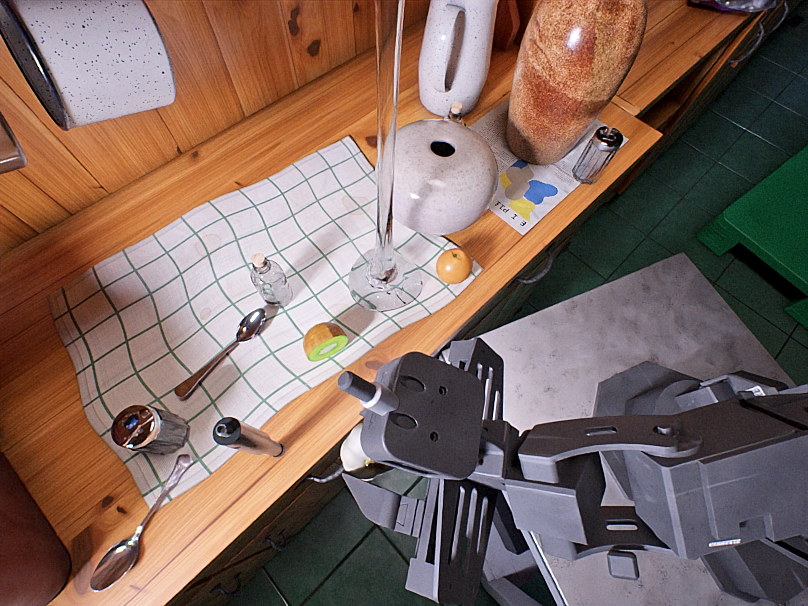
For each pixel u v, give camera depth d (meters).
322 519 1.229
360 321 0.540
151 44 0.278
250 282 0.560
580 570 0.502
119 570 0.407
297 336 0.528
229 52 0.600
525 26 0.773
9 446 0.463
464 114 0.710
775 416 0.182
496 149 0.682
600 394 0.589
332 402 0.494
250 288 0.556
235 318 0.537
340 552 1.194
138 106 0.300
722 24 0.855
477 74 0.642
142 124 0.582
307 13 0.645
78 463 0.457
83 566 0.416
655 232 1.725
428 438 0.166
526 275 0.813
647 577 0.501
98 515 0.436
